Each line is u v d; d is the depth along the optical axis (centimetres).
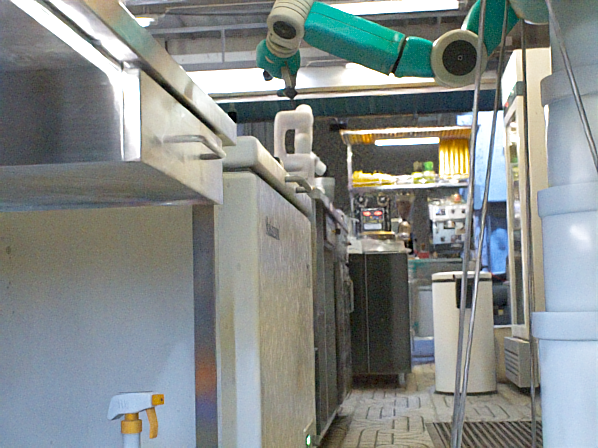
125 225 161.2
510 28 140.0
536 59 477.9
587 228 102.8
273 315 176.5
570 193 103.8
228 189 159.6
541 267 469.6
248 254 158.3
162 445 157.5
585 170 104.3
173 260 159.7
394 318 525.3
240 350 157.2
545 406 106.6
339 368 356.6
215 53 776.3
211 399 141.1
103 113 97.1
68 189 124.4
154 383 158.5
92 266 161.3
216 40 809.4
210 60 776.3
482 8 101.1
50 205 142.3
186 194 133.4
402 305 525.4
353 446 323.9
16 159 97.8
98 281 161.0
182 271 159.4
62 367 160.6
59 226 162.5
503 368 544.3
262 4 604.2
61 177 112.8
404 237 756.6
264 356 163.5
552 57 110.3
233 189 159.5
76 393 159.9
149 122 99.9
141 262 160.4
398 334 524.4
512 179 476.6
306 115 386.8
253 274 158.1
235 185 159.5
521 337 490.6
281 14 140.2
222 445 156.4
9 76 98.6
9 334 162.1
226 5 606.9
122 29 88.5
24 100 98.2
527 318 468.7
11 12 79.3
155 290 159.7
